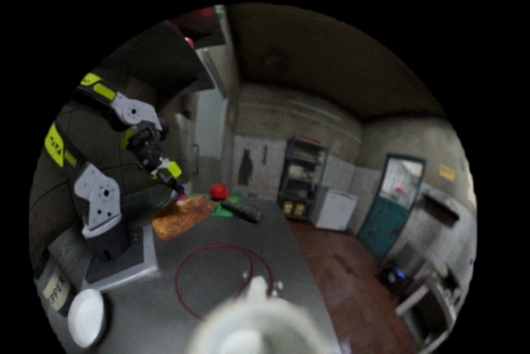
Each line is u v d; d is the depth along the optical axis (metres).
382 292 0.812
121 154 0.199
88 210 0.087
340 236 2.023
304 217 2.267
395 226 1.101
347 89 0.726
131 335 0.060
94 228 0.085
